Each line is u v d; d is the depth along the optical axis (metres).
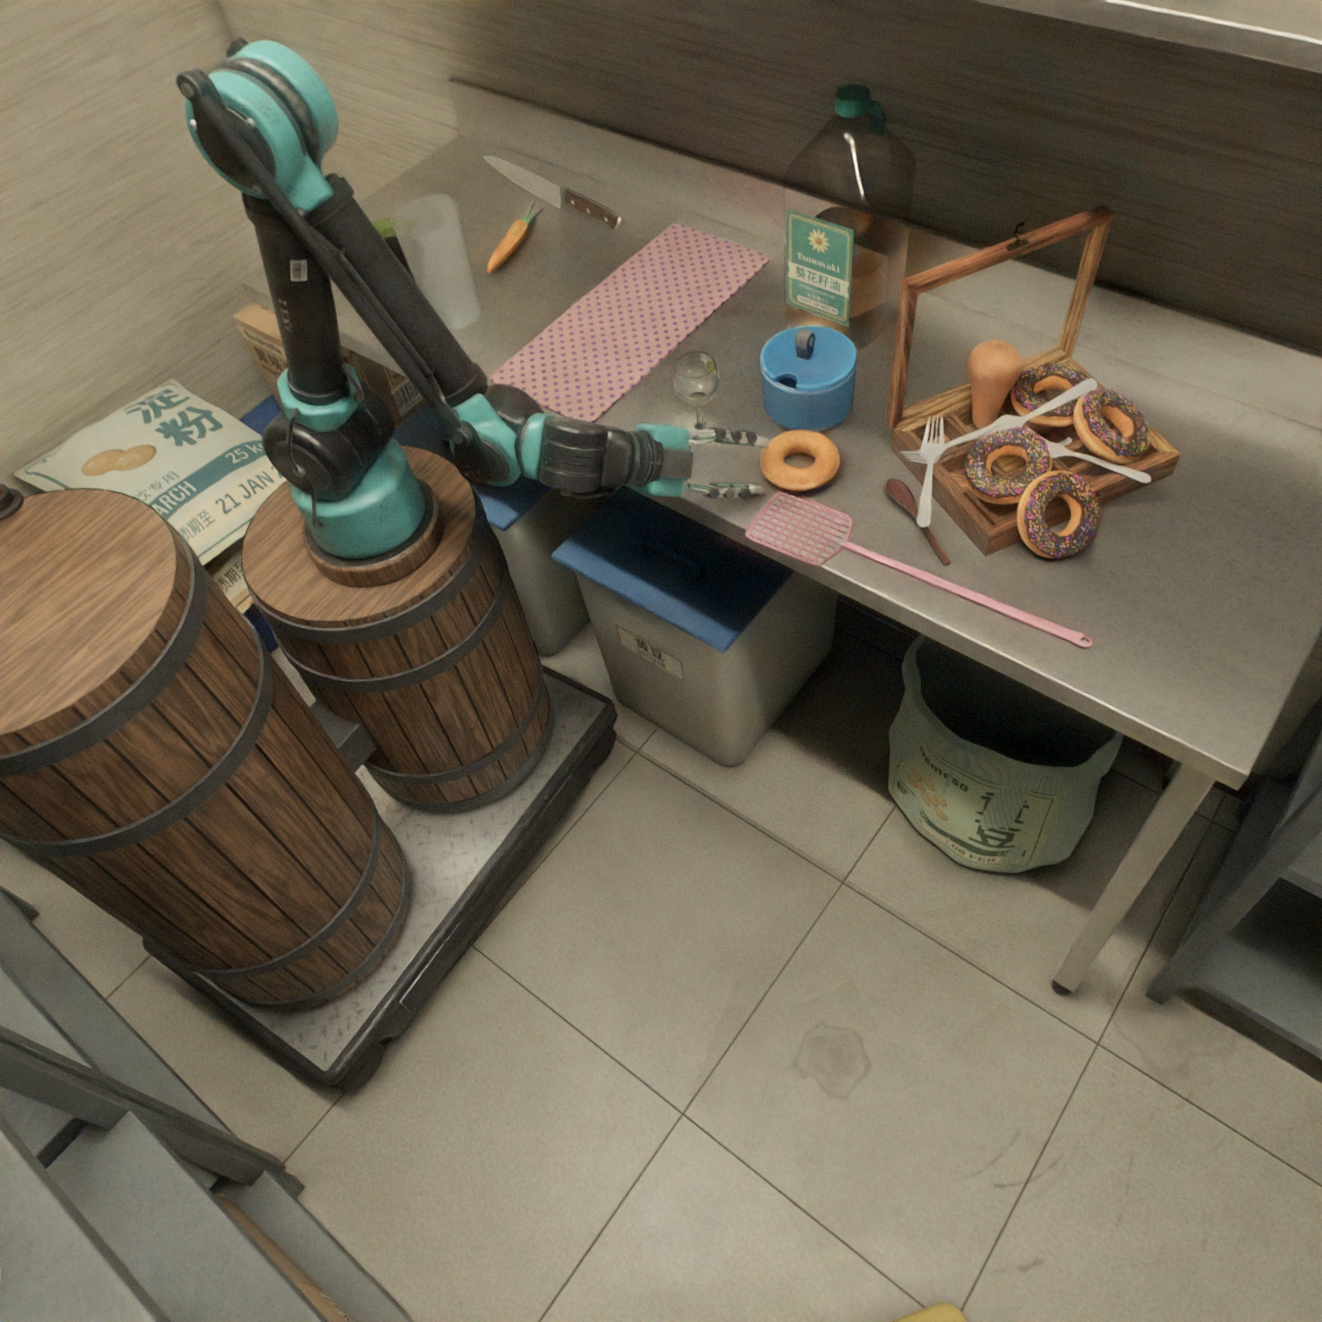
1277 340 1.306
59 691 1.059
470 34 1.818
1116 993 1.779
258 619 2.293
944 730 1.654
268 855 1.376
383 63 2.018
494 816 1.904
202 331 2.539
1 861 2.132
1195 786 1.177
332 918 1.566
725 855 1.993
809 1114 1.712
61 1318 0.784
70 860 1.227
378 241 1.068
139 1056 1.707
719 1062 1.773
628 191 1.827
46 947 1.836
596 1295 1.590
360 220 1.050
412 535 1.477
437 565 1.493
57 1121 1.264
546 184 1.794
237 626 1.274
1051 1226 1.588
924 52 1.337
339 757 1.565
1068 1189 1.615
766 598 1.749
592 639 2.328
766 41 1.468
